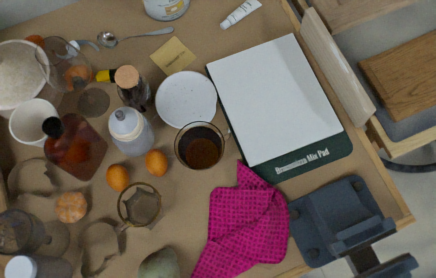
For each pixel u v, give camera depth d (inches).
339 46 39.99
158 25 39.28
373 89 38.18
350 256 28.94
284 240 31.59
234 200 32.81
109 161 34.81
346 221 28.63
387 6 40.42
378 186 32.95
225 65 36.81
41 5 39.45
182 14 39.36
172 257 30.24
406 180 67.99
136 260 31.91
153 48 38.43
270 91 35.70
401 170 67.60
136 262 31.86
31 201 33.95
